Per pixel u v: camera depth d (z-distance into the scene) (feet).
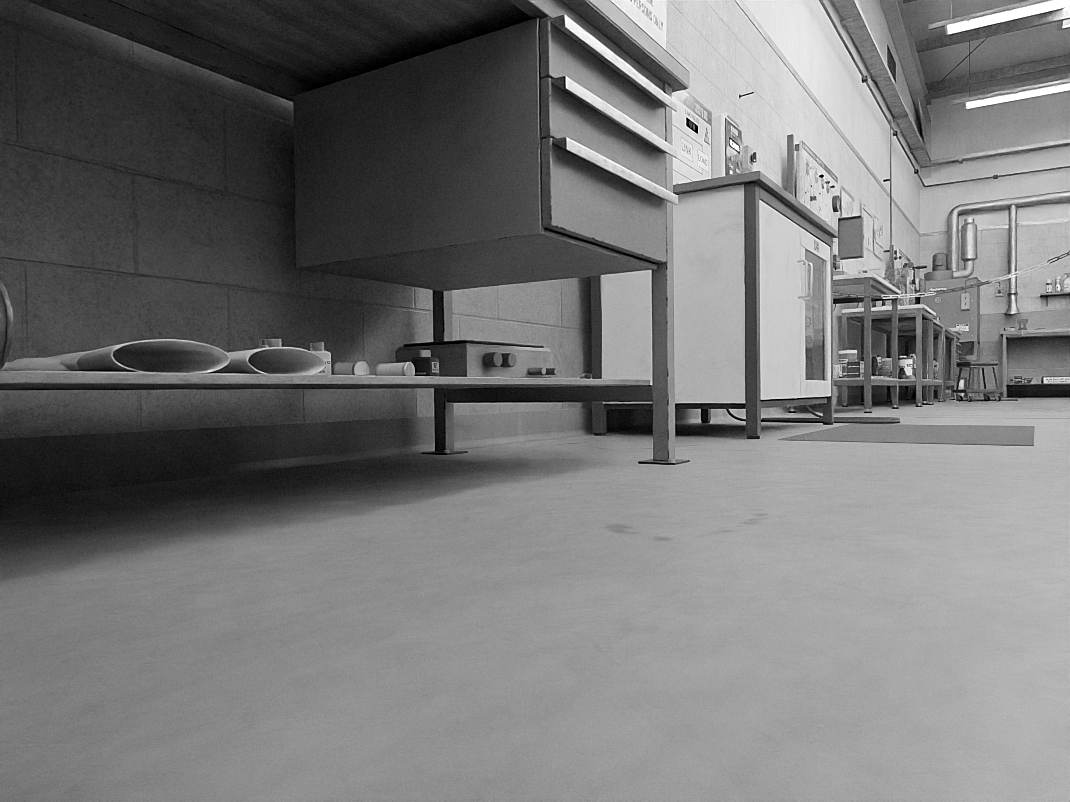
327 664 1.588
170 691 1.454
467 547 2.768
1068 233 34.862
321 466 5.938
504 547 2.760
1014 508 3.494
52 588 2.249
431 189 4.861
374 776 1.121
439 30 4.886
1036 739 1.213
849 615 1.885
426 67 4.859
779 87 17.256
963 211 36.626
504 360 5.499
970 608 1.931
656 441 5.857
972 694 1.393
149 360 3.418
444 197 4.806
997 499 3.777
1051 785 1.073
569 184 4.567
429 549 2.741
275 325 5.825
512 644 1.700
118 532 3.162
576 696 1.406
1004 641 1.679
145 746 1.226
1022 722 1.274
